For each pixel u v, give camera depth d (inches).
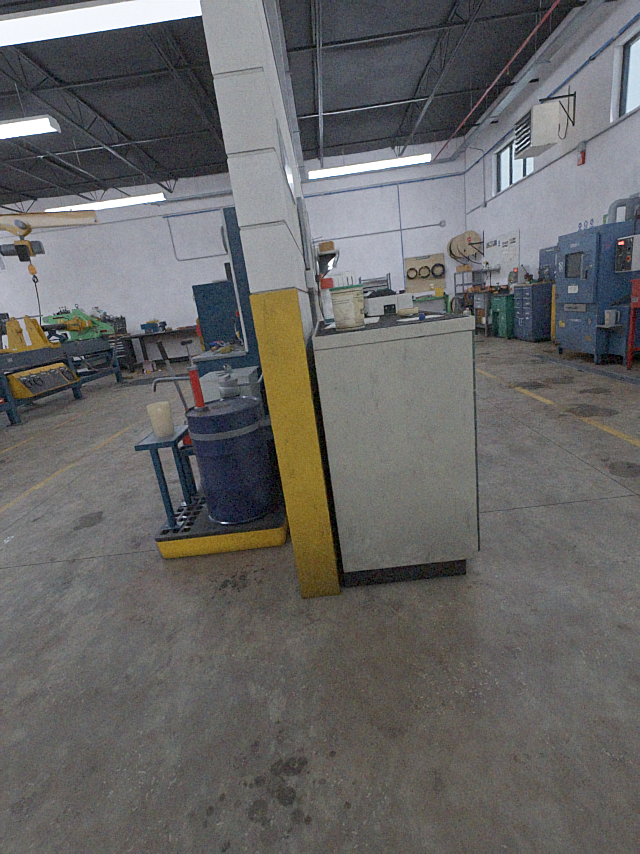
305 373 56.12
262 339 54.82
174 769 44.04
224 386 93.75
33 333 275.39
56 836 39.69
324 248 144.83
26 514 113.13
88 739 48.55
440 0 201.23
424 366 56.82
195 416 76.42
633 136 193.57
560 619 56.20
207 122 255.21
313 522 62.59
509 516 81.62
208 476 80.18
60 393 338.90
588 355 215.70
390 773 41.00
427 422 59.11
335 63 242.68
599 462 98.76
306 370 56.01
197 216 417.49
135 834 38.97
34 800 43.01
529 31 238.09
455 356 56.44
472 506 62.91
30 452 174.45
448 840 35.58
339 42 197.17
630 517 76.27
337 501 62.64
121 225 419.80
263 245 51.69
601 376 172.78
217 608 67.05
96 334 342.01
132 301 440.76
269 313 53.88
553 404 145.29
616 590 59.88
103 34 193.71
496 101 323.60
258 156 48.94
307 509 61.97
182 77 236.62
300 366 55.85
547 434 119.67
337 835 36.88
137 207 412.47
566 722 43.48
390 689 49.54
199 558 81.55
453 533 64.23
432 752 42.33
